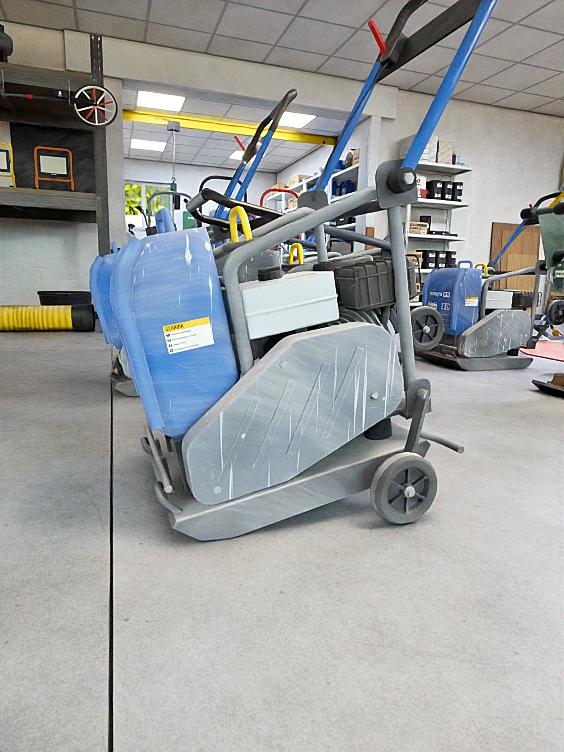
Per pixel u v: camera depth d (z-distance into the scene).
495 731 0.556
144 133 7.954
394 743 0.538
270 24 4.395
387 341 0.987
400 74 5.379
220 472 0.914
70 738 0.532
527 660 0.663
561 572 0.868
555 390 2.250
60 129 4.779
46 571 0.825
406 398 1.060
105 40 4.711
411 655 0.665
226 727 0.551
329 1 4.002
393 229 0.982
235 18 4.310
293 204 8.665
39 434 1.511
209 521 0.922
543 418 1.868
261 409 0.919
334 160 1.316
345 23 4.340
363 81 5.583
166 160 9.811
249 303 0.958
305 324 1.009
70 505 1.060
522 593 0.806
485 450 1.490
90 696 0.585
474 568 0.872
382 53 1.250
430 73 5.329
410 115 5.904
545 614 0.756
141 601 0.757
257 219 1.575
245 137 8.009
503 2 3.937
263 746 0.530
